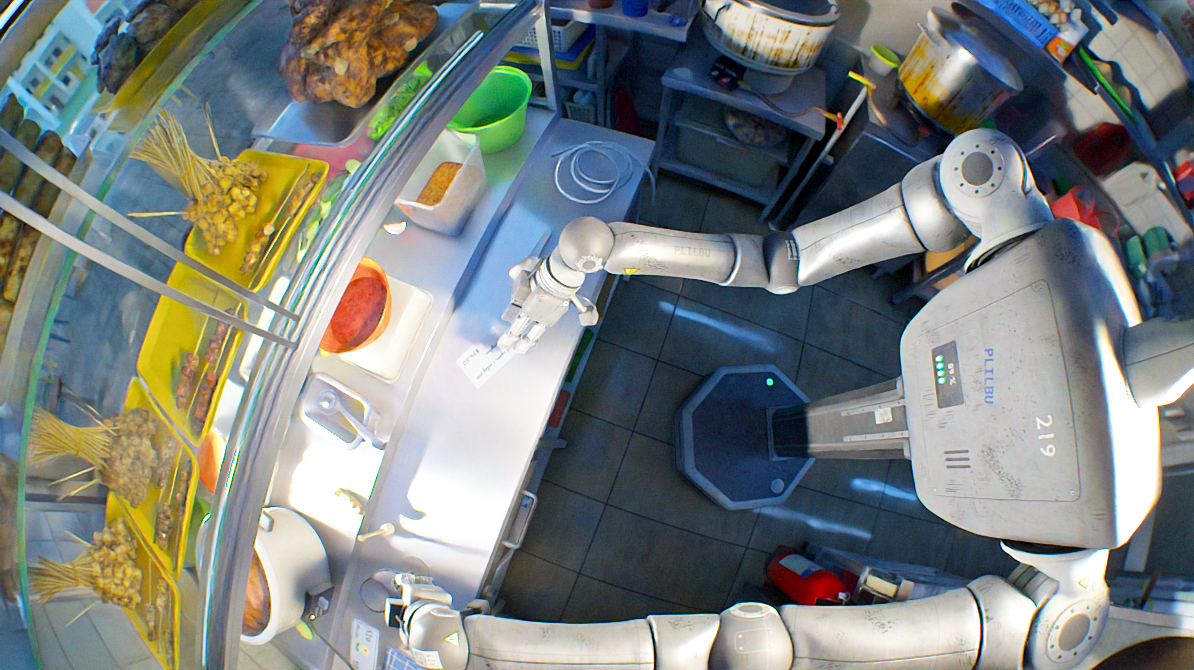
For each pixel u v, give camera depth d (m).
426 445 0.686
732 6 0.832
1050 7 0.334
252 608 0.396
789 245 0.516
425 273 0.740
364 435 0.559
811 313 1.590
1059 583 0.136
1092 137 0.594
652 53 1.475
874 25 0.912
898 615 0.231
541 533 1.355
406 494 0.659
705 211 1.728
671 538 1.347
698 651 0.279
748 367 1.268
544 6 0.580
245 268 0.390
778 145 1.342
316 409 0.633
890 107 0.929
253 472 0.346
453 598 0.604
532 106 0.869
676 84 1.166
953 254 1.213
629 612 1.265
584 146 0.854
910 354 0.373
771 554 1.230
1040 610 0.139
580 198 0.831
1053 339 0.176
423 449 0.684
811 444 0.925
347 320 0.604
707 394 1.241
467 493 0.663
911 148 0.919
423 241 0.761
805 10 0.938
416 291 0.670
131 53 0.132
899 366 1.518
